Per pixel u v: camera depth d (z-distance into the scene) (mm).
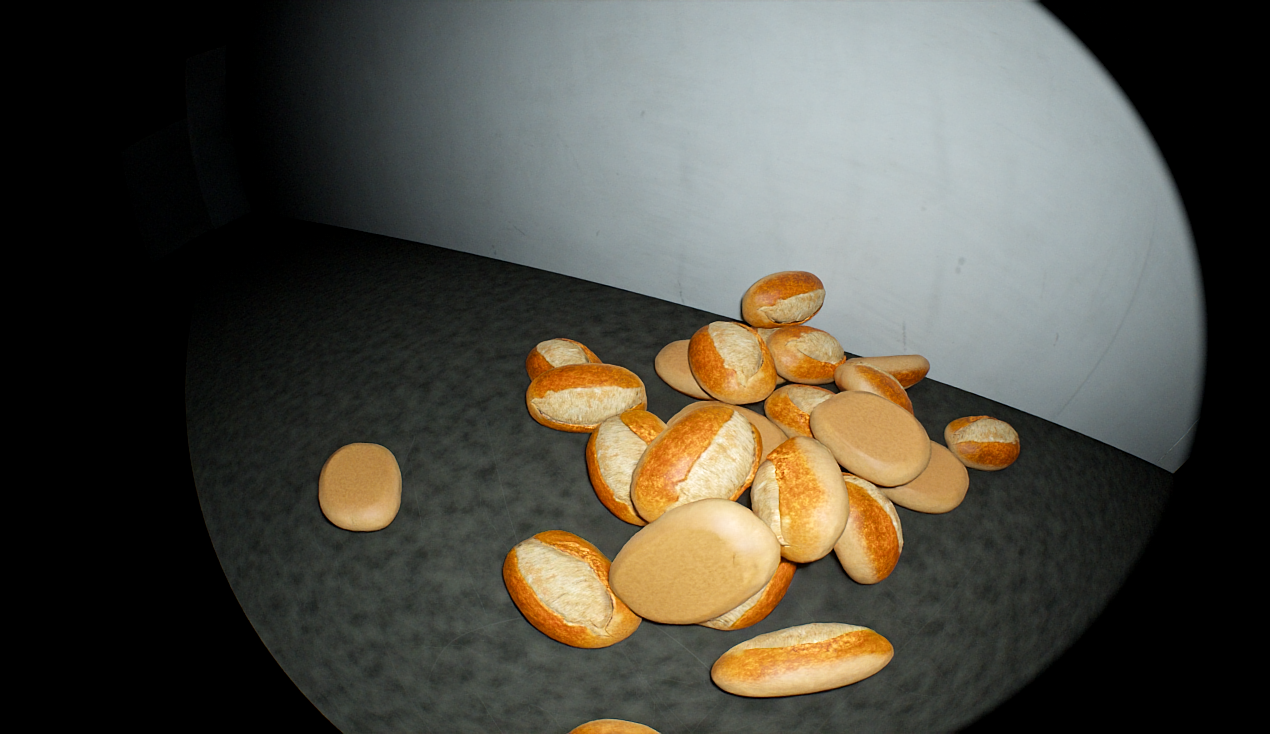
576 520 280
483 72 446
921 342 391
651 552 176
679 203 460
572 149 481
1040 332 278
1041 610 108
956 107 207
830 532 158
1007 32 102
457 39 411
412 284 668
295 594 167
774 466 216
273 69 808
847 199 344
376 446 293
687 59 317
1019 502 230
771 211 404
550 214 587
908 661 130
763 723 111
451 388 418
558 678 156
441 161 638
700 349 344
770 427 301
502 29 371
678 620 157
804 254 416
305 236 1185
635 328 522
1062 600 102
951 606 162
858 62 232
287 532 222
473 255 780
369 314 573
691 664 167
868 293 399
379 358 466
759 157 366
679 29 291
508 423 374
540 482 313
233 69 1311
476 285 649
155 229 2360
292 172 1266
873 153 295
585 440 357
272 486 263
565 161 502
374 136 703
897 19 170
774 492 198
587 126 444
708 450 225
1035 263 247
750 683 116
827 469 191
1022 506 224
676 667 166
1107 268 178
